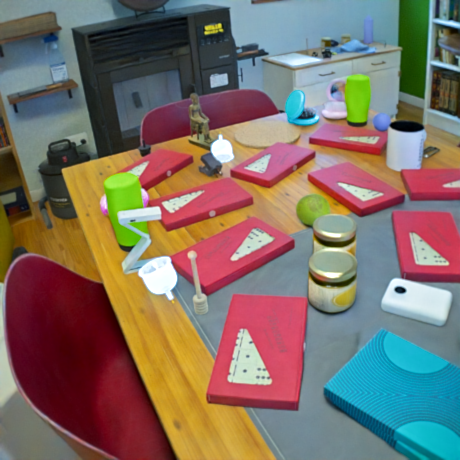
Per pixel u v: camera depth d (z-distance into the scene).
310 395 0.576
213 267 0.788
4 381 1.014
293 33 3.143
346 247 0.751
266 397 0.556
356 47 3.042
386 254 0.807
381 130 1.267
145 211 0.796
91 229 0.969
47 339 0.854
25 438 1.050
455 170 1.005
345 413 0.547
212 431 0.546
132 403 0.961
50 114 2.635
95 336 1.016
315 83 2.940
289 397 0.553
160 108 1.510
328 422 0.539
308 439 0.522
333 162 1.136
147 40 2.355
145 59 2.349
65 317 0.942
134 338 0.692
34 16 2.351
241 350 0.631
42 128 2.647
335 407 0.556
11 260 1.926
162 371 0.634
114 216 0.842
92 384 0.980
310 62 2.881
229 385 0.577
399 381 0.541
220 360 0.614
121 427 0.909
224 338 0.648
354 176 1.021
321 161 1.146
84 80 2.471
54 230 2.484
